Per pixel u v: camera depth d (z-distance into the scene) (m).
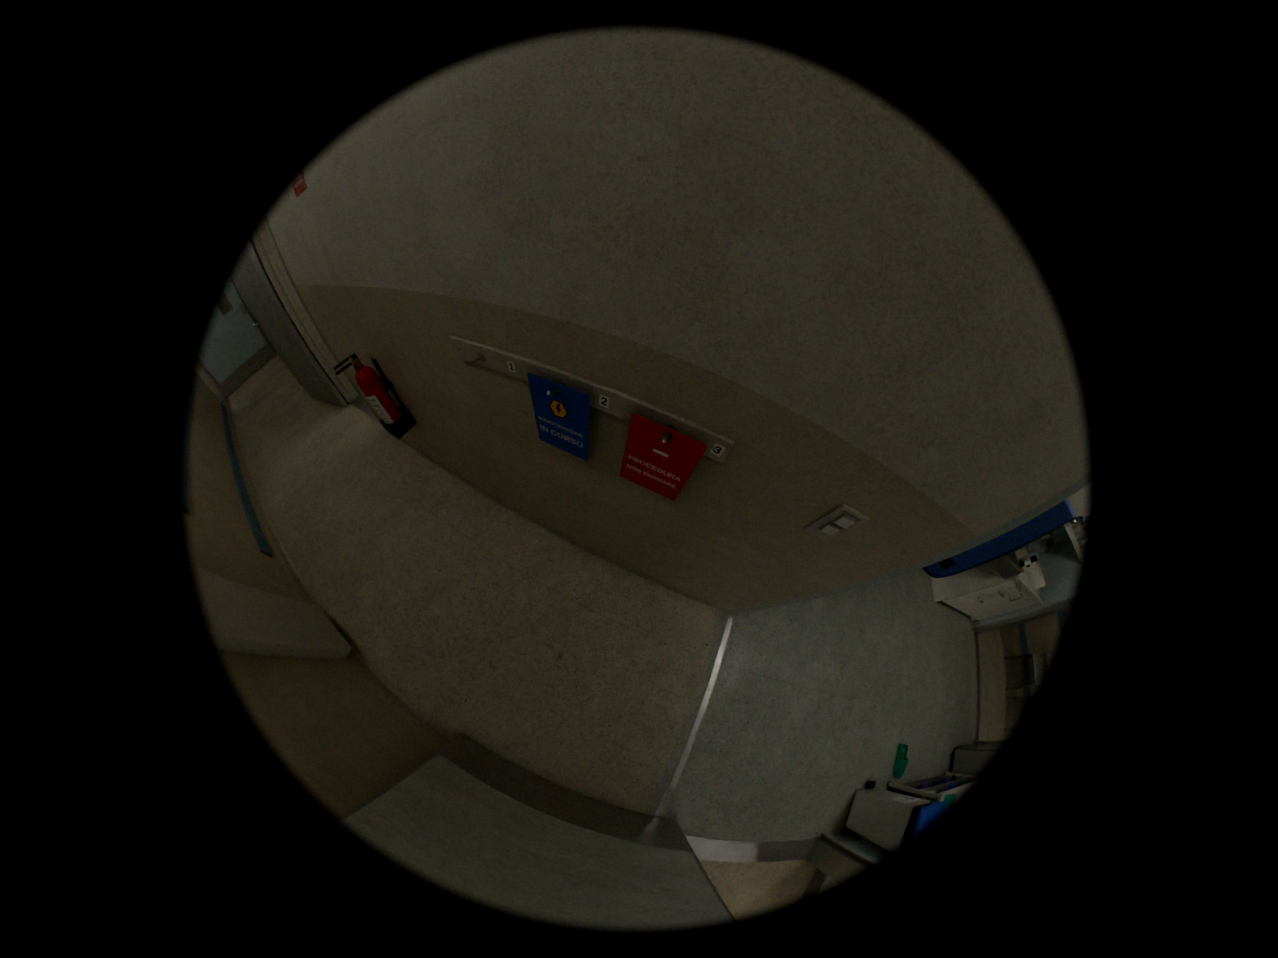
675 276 0.272
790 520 0.538
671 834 0.587
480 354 0.501
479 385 0.623
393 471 1.477
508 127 0.150
